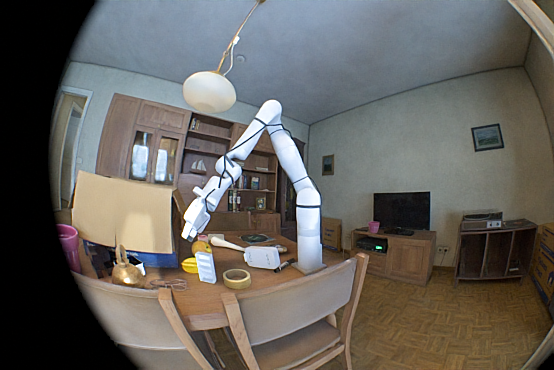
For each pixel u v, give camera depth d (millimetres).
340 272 383
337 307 376
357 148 2699
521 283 550
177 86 1578
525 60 864
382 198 1962
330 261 660
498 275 782
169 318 78
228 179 495
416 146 2043
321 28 1240
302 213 586
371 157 2496
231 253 594
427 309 861
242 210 2106
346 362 341
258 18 1024
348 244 2508
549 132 774
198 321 159
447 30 1041
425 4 838
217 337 426
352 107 2864
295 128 3375
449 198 1652
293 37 1329
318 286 321
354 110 2862
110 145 595
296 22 1146
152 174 1084
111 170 602
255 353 242
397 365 369
